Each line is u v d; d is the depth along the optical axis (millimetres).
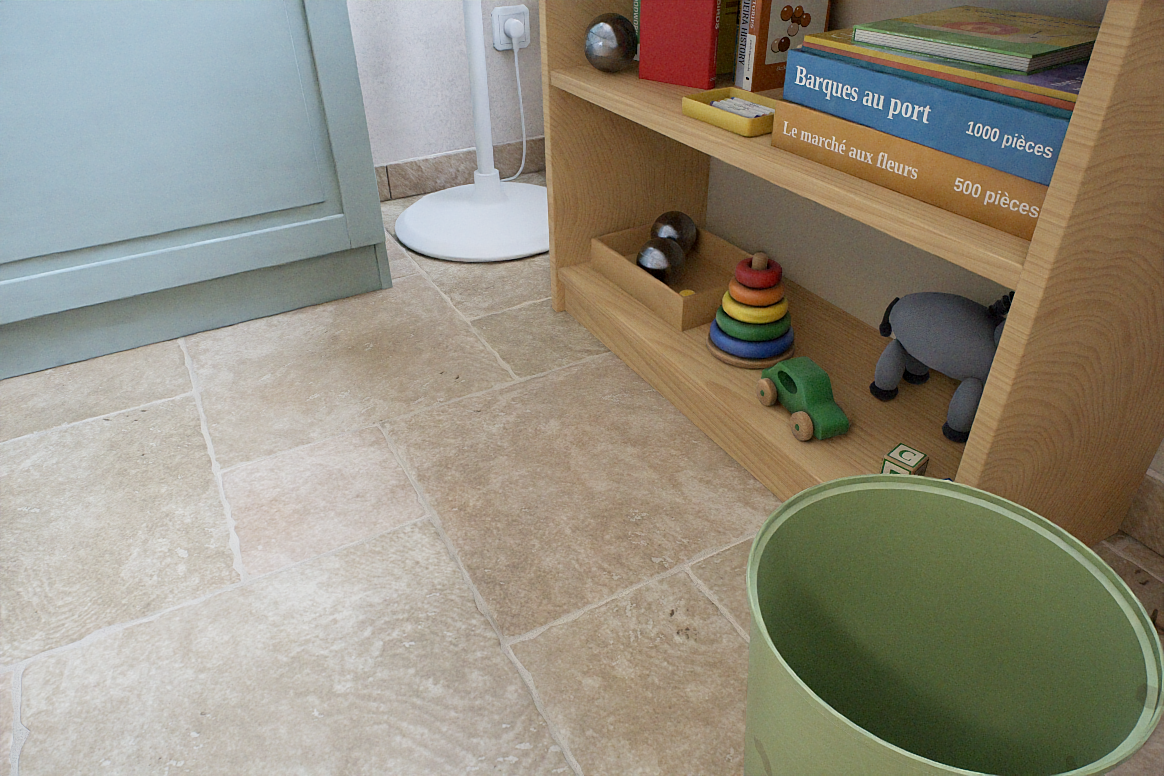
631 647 760
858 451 870
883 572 584
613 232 1289
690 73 994
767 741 485
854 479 545
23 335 1165
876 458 860
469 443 1029
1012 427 627
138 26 1031
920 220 633
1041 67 594
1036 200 580
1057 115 550
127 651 769
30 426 1082
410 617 796
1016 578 531
